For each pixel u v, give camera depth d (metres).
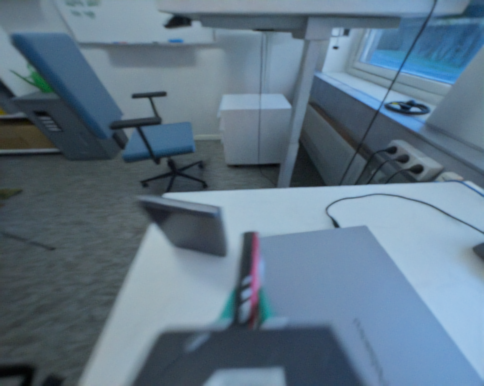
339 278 0.237
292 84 1.750
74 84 0.807
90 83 0.933
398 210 0.358
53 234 1.143
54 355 0.717
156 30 1.391
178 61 1.558
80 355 0.717
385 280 0.235
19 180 1.555
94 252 1.050
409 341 0.189
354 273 0.242
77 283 0.921
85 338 0.757
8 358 0.710
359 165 0.956
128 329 0.215
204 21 0.506
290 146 0.822
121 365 0.192
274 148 1.533
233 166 1.719
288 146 0.823
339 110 1.091
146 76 1.627
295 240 0.280
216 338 0.082
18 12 1.285
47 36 0.738
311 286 0.229
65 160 1.795
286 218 0.342
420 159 0.568
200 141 2.107
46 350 0.728
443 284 0.253
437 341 0.189
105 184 1.515
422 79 0.897
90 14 1.305
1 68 1.326
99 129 0.898
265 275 0.240
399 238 0.310
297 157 1.843
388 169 0.874
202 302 0.236
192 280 0.257
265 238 0.282
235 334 0.084
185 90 1.734
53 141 1.613
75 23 1.335
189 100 1.805
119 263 1.001
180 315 0.225
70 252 1.050
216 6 0.396
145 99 1.773
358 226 0.300
